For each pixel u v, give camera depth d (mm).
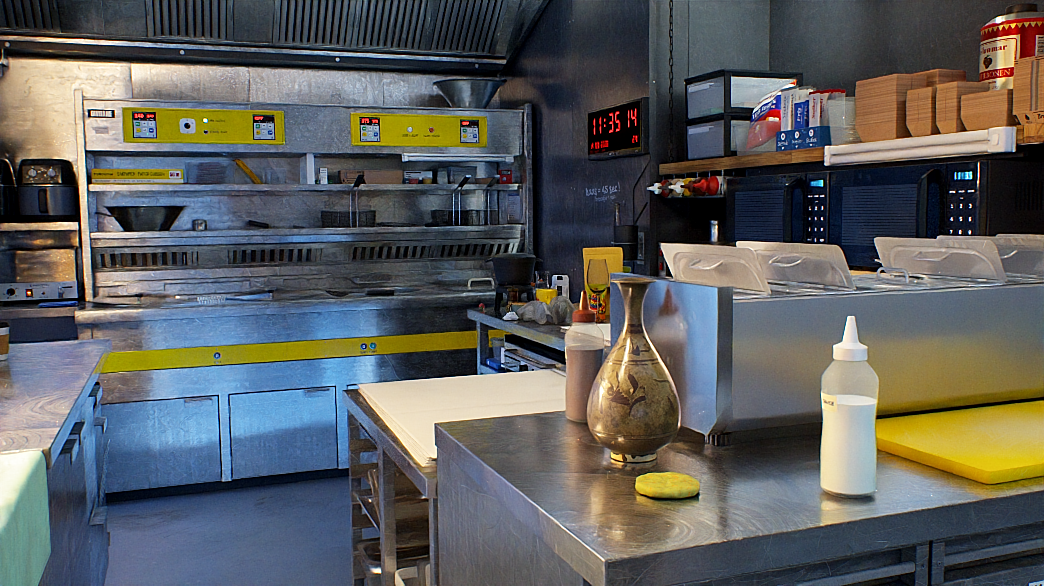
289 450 4389
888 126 2704
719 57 4003
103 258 4505
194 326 4206
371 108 4844
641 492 1287
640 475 1385
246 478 4397
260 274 4816
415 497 2519
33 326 4081
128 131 4437
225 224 5072
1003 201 2271
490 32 5367
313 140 4751
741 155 3598
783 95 3173
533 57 5129
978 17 3022
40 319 4088
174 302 4258
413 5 5113
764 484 1331
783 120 3172
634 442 1419
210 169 4695
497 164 5604
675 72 3933
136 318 4050
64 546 1937
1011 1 2901
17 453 1555
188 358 4195
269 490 4350
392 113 4885
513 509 1340
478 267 5236
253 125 4633
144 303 4179
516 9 5287
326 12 5007
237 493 4310
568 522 1179
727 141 3571
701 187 3509
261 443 4340
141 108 4443
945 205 2347
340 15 5044
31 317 4064
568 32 4663
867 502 1244
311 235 4781
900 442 1481
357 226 4879
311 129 4743
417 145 4934
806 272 1730
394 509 2242
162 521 3927
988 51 2591
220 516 3978
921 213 2359
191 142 4534
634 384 1420
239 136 4618
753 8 4044
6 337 2595
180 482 4225
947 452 1417
